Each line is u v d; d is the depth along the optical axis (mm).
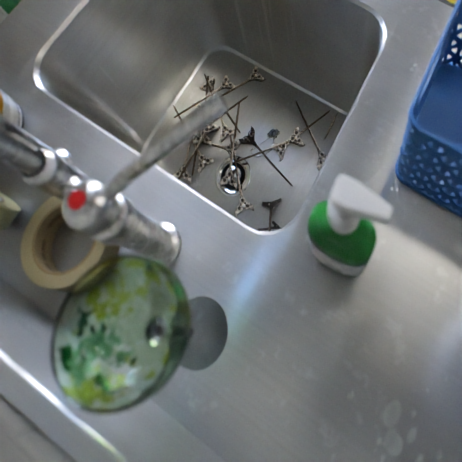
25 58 476
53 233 398
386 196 411
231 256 391
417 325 367
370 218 236
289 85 759
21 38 487
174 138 257
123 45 590
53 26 493
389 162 424
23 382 262
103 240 290
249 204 673
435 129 430
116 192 270
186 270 387
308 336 365
